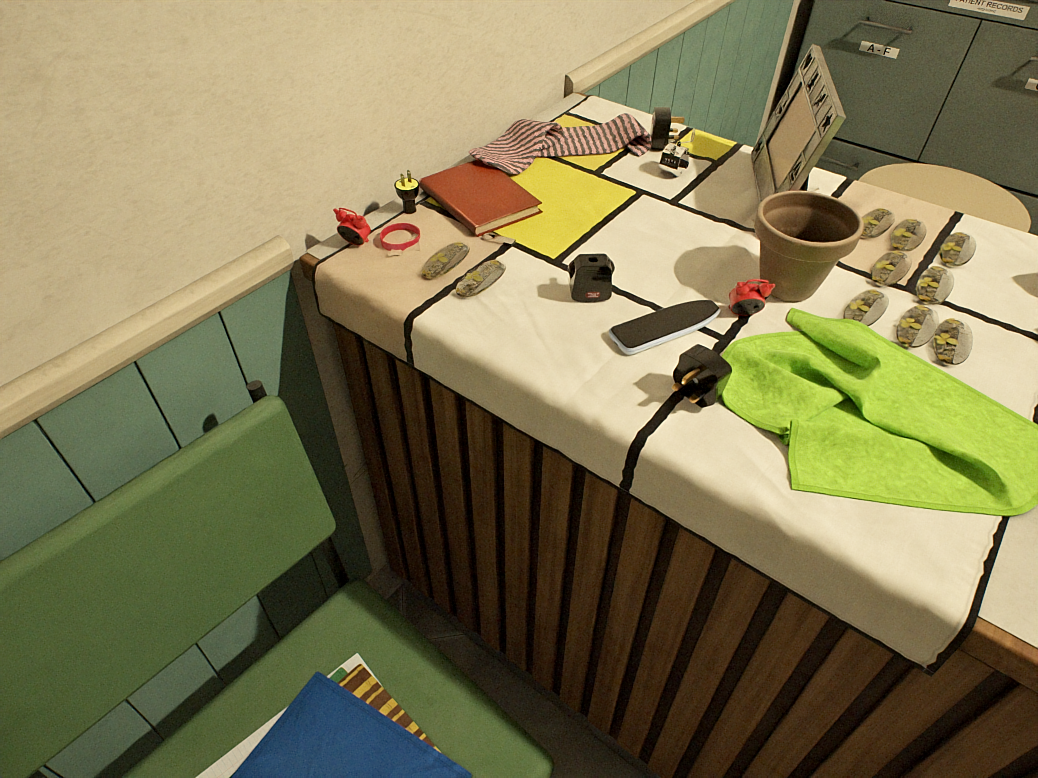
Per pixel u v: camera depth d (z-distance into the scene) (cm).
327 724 92.7
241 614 118.2
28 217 66.2
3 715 72.9
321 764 89.4
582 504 88.0
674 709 104.9
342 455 122.2
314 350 104.7
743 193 103.1
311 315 101.0
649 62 146.7
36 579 70.1
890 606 60.9
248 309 90.5
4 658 70.7
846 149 215.9
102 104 67.0
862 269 90.6
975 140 194.5
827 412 73.1
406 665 98.4
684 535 78.5
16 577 68.8
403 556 142.7
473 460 99.1
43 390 72.6
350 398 116.8
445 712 94.2
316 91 85.1
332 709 94.0
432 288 86.9
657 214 99.1
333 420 115.8
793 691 84.9
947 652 59.8
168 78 70.7
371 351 99.1
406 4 90.3
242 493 84.7
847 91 206.7
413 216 97.9
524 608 118.0
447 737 92.1
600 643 110.2
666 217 98.6
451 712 94.2
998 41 179.7
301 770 89.0
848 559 61.7
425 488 114.8
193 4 69.6
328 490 122.2
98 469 83.4
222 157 79.1
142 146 71.6
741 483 66.8
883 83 200.0
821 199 84.1
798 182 90.3
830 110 86.4
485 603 127.6
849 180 105.9
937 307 85.4
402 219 97.4
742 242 93.3
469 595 130.3
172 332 81.6
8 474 75.0
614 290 87.0
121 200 72.3
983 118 190.6
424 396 98.2
